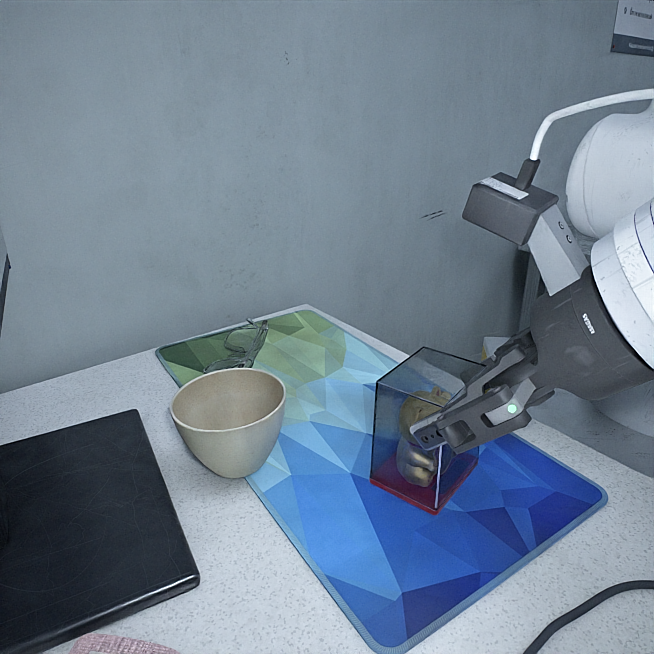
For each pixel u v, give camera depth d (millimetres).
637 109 1350
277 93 702
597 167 367
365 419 518
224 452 401
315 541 376
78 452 458
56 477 427
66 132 561
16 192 551
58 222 587
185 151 651
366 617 318
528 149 1102
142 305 684
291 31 683
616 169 356
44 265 593
